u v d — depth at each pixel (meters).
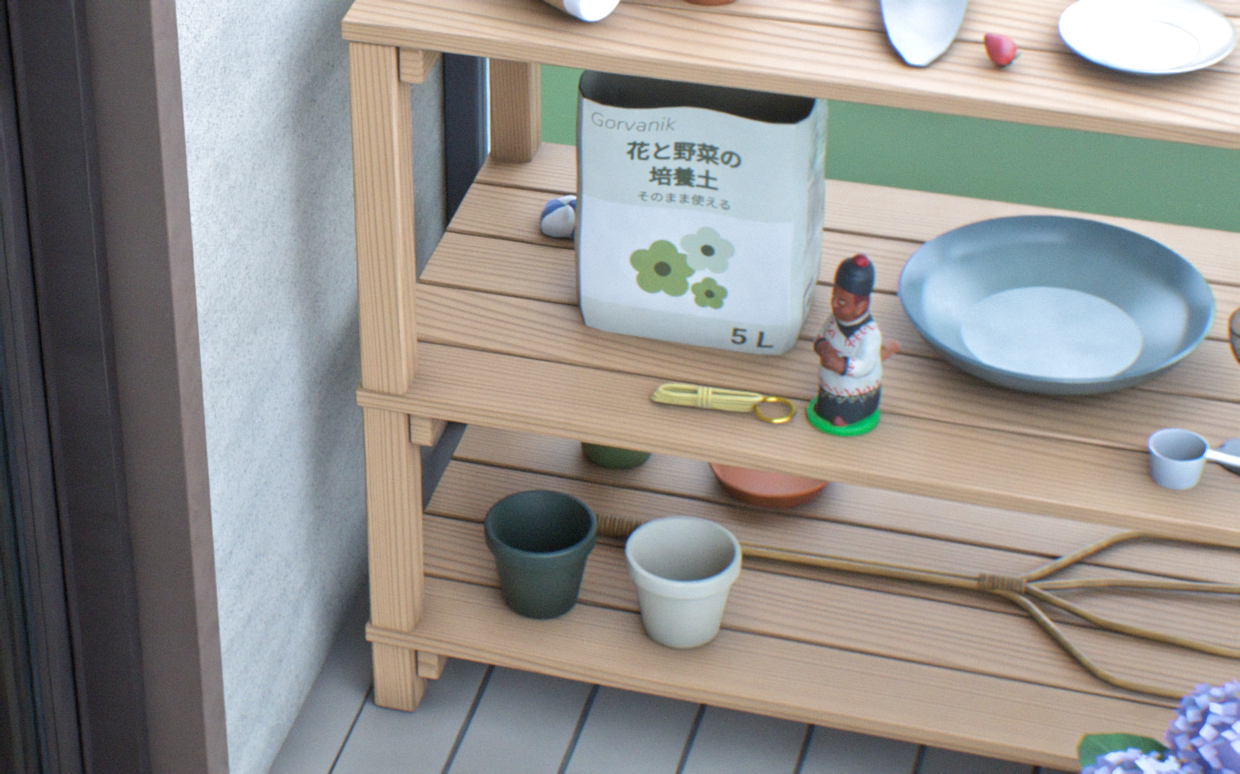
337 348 2.944
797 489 3.064
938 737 2.775
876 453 2.679
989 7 2.570
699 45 2.545
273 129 2.681
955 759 2.882
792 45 2.536
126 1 2.220
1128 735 2.494
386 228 2.707
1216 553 2.954
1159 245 2.826
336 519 3.018
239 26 2.564
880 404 2.738
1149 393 2.728
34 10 2.226
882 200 3.011
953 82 2.473
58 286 2.344
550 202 2.999
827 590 2.942
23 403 2.347
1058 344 2.781
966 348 2.780
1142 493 2.613
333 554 3.025
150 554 2.475
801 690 2.827
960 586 2.927
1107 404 2.718
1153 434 2.679
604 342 2.840
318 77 2.778
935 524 3.015
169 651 2.521
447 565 3.006
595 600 2.949
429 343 2.862
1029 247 2.874
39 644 2.469
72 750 2.550
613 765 2.902
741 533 3.020
